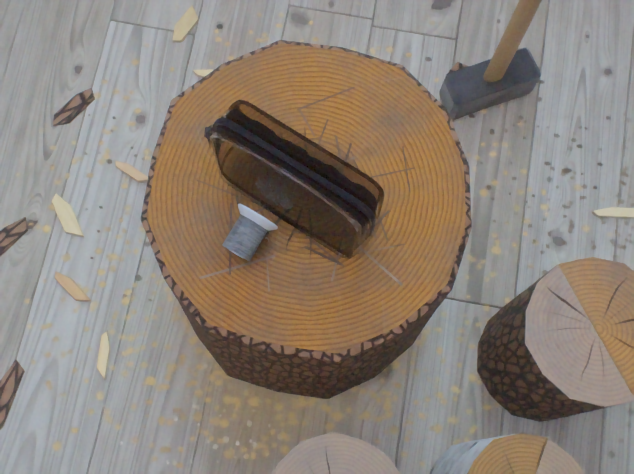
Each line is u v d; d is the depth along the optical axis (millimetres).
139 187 1463
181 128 1043
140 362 1378
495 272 1429
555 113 1514
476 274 1428
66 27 1548
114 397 1361
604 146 1497
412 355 1388
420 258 1000
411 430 1353
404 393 1370
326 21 1560
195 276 990
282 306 981
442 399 1368
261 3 1568
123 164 1467
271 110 1051
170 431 1348
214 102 1053
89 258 1426
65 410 1355
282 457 1339
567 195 1470
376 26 1561
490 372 1309
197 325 1105
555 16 1569
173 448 1340
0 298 1404
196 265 994
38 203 1452
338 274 993
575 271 1122
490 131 1501
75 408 1356
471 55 1544
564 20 1567
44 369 1372
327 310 981
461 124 1505
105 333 1383
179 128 1043
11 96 1507
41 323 1393
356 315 979
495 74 1425
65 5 1560
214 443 1343
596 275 1121
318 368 1052
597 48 1551
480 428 1356
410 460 1340
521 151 1492
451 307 1411
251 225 962
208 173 1026
